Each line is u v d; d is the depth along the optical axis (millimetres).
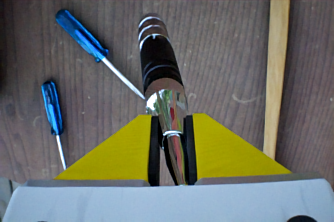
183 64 333
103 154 123
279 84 301
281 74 298
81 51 354
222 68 325
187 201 83
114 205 83
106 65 353
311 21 287
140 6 320
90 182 107
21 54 374
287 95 319
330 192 83
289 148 339
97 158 121
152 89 153
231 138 127
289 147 338
